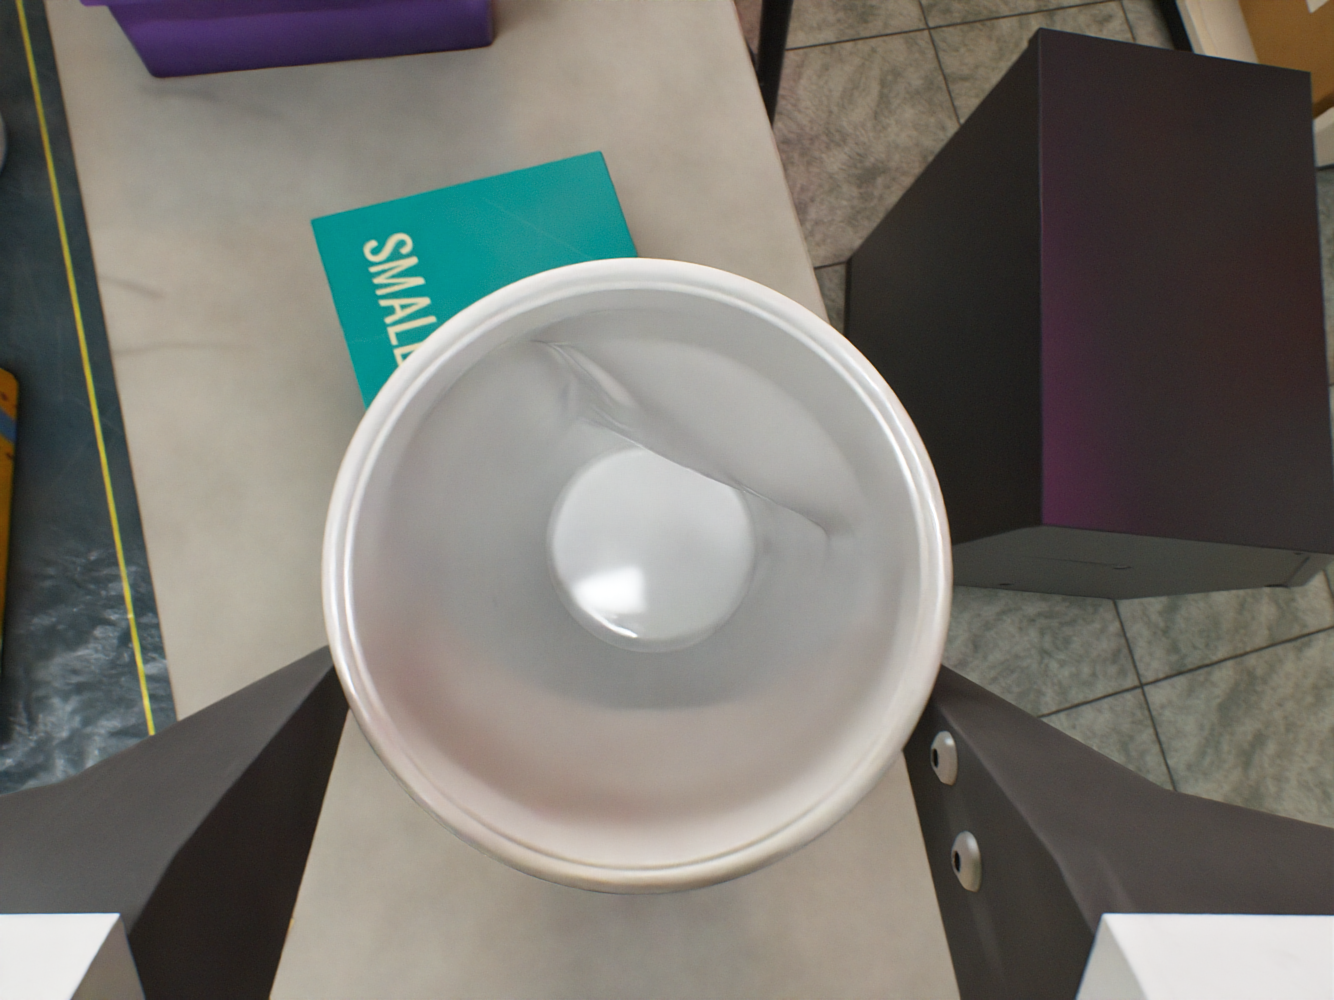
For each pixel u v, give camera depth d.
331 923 0.268
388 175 0.310
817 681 0.139
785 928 0.285
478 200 0.261
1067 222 0.812
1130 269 0.812
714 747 0.146
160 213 0.297
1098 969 0.076
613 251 0.264
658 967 0.278
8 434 0.274
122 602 0.275
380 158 0.310
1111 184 0.825
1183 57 0.860
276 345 0.295
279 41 0.298
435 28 0.307
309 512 0.287
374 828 0.274
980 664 1.267
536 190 0.264
